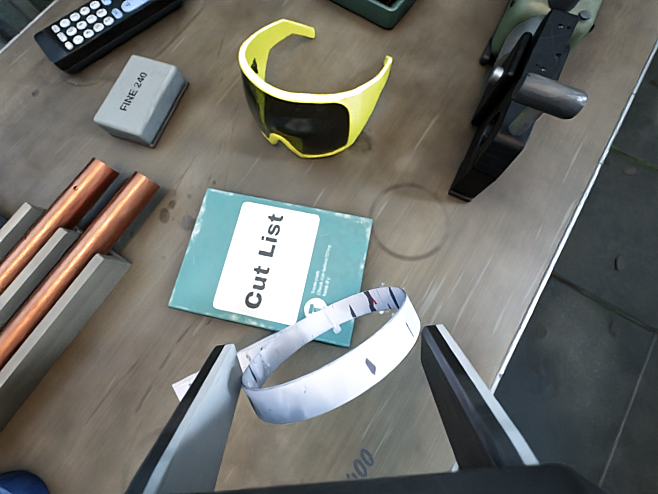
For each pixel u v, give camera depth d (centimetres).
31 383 21.9
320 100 19.9
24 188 26.8
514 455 6.4
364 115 23.9
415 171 25.9
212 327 23.1
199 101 28.5
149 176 26.6
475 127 26.7
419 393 21.5
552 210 24.5
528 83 14.9
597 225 105.0
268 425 21.3
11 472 20.9
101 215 22.7
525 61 20.0
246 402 21.7
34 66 30.3
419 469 20.3
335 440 20.9
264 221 24.0
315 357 22.3
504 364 21.8
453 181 25.2
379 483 5.2
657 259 101.3
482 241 24.1
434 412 21.1
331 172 26.1
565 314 97.8
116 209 22.8
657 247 102.3
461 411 8.1
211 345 22.8
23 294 21.9
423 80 28.2
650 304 97.7
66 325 21.9
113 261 22.7
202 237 23.9
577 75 27.7
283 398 9.2
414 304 23.0
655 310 97.2
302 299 22.4
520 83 15.2
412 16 30.2
